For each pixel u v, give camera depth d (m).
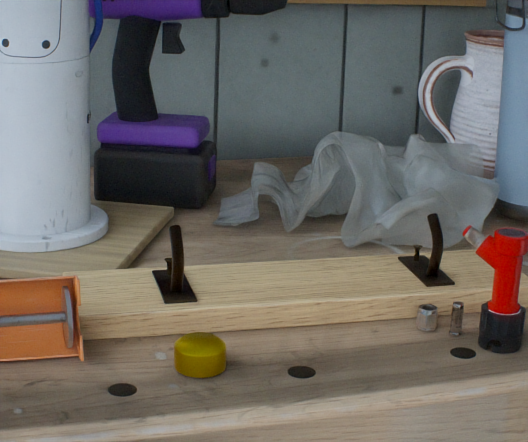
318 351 0.735
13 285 0.701
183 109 1.196
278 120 1.235
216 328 0.758
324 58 1.229
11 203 0.875
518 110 0.999
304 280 0.812
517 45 0.986
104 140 1.029
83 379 0.678
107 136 1.027
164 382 0.679
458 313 0.759
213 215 1.021
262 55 1.205
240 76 1.205
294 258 0.914
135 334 0.744
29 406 0.638
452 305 0.762
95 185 1.038
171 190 1.028
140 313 0.740
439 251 0.809
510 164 1.018
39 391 0.658
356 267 0.843
